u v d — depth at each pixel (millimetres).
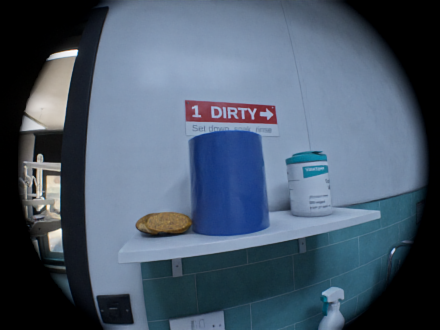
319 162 412
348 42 775
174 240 295
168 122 499
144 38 516
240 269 485
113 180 443
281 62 634
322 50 707
